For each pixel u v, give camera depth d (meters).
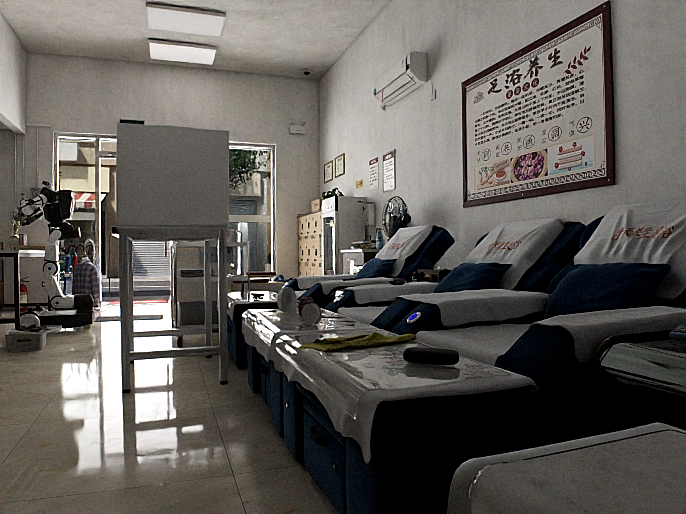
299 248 7.859
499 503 0.654
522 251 2.611
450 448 1.142
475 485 0.710
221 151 2.829
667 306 1.599
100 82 6.974
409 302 2.196
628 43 2.638
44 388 2.740
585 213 2.961
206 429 2.120
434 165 4.648
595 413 1.268
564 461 0.728
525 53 3.412
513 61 3.542
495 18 3.738
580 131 2.972
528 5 3.386
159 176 2.708
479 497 0.697
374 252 5.091
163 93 7.270
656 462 0.712
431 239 3.843
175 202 2.741
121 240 2.655
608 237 2.114
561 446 0.787
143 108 7.179
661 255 1.801
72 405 2.435
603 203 2.833
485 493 0.685
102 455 1.824
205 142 2.796
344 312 2.663
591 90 2.882
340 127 7.116
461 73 4.195
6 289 6.603
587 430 1.280
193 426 2.156
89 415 2.286
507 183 3.638
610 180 2.763
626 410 1.306
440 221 4.560
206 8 5.603
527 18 3.400
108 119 7.020
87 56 6.879
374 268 3.932
